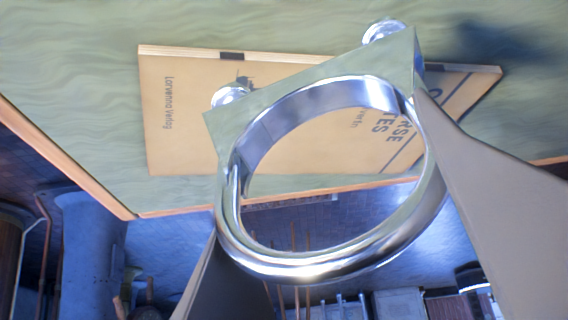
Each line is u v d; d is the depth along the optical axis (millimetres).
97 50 214
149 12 197
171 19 202
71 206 2253
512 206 64
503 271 58
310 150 317
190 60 218
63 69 223
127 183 343
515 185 66
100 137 281
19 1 184
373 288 5857
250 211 2857
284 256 109
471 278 5228
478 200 69
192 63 221
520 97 297
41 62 216
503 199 66
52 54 213
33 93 236
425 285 6113
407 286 6019
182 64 220
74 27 199
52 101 244
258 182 369
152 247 3281
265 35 218
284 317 3074
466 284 5264
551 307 50
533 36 242
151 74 224
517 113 316
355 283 5409
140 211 395
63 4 188
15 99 239
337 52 235
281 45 225
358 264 101
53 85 232
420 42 236
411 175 393
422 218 102
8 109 247
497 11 222
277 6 202
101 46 212
